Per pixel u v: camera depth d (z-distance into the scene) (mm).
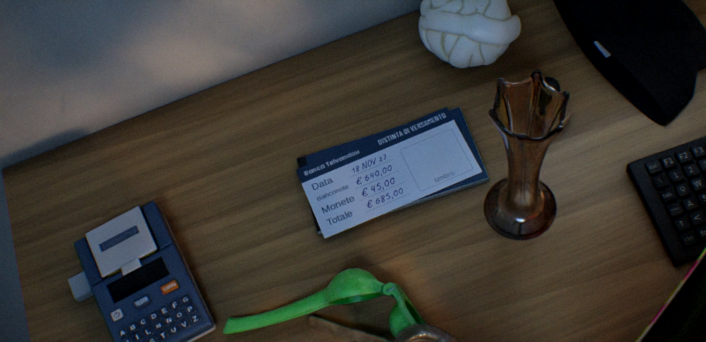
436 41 1074
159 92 1131
